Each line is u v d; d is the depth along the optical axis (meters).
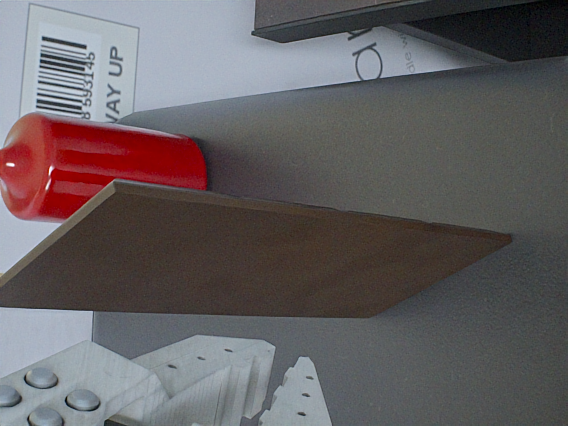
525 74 0.354
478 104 0.364
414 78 0.397
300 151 0.430
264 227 0.274
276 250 0.294
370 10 0.540
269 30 0.599
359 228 0.295
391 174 0.392
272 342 0.434
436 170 0.376
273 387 0.431
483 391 0.352
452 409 0.362
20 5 0.549
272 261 0.302
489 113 0.360
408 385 0.378
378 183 0.397
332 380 0.407
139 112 0.540
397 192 0.389
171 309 0.320
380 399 0.387
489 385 0.351
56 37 0.566
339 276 0.333
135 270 0.280
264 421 0.196
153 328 0.497
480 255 0.353
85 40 0.581
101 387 0.175
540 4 0.767
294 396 0.211
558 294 0.333
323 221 0.282
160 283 0.295
